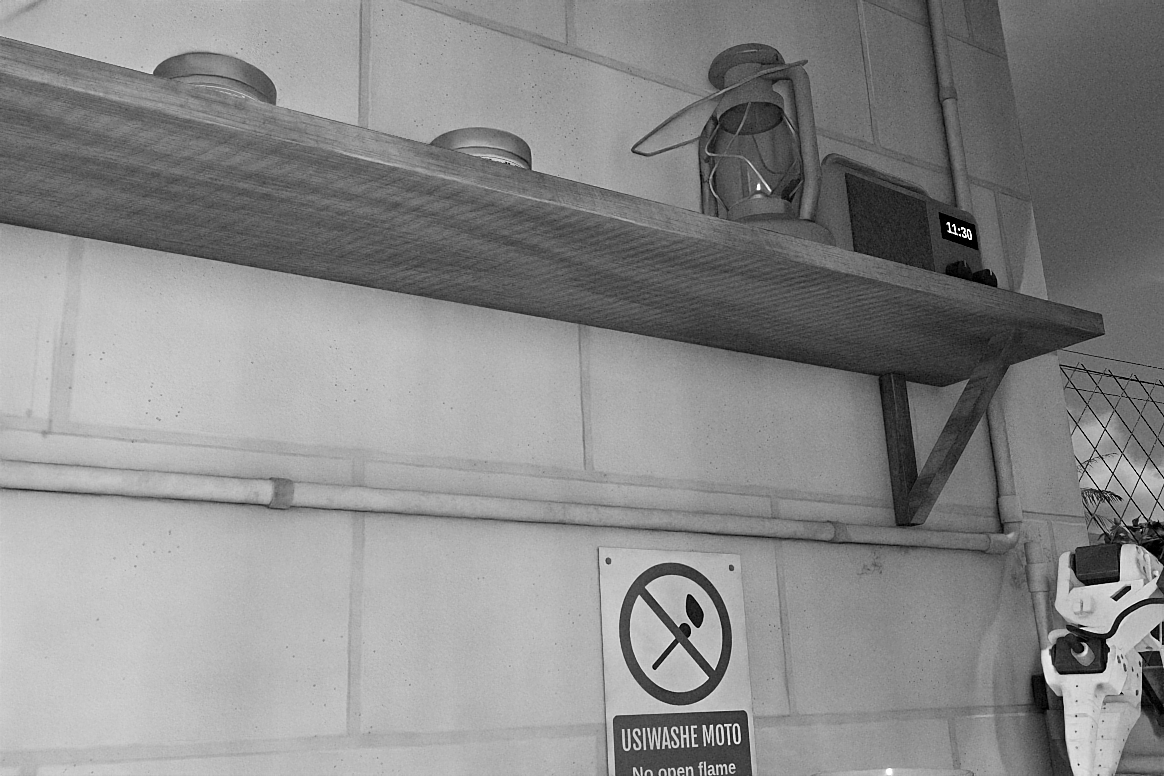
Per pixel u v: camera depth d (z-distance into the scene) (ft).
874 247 3.742
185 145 2.375
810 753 3.615
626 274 3.170
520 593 3.202
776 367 3.991
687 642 3.461
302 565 2.885
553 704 3.166
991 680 4.164
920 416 4.340
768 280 3.256
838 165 3.778
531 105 3.700
